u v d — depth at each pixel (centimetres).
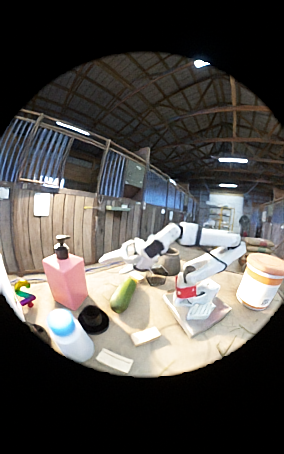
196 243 16.5
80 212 138.0
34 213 83.3
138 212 247.2
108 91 170.9
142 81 155.5
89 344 6.8
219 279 32.8
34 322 6.3
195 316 14.8
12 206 58.4
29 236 78.5
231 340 6.9
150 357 7.2
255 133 215.9
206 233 16.4
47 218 98.8
